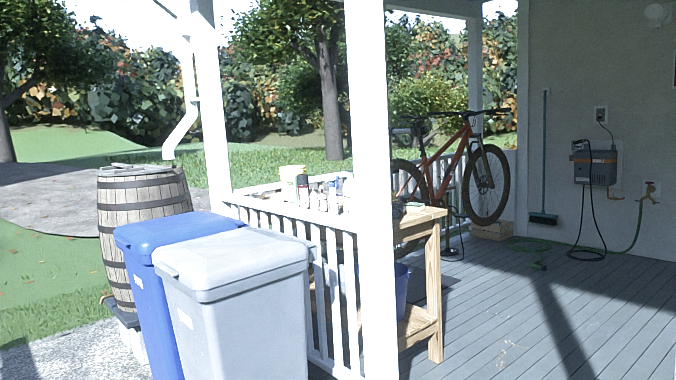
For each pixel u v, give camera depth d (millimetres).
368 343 1911
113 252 2508
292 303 1742
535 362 2370
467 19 4556
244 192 3006
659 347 2439
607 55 3803
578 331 2659
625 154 3808
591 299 3072
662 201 3657
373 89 1710
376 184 1763
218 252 1650
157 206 2508
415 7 3927
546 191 4378
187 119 2822
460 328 2781
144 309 2162
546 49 4181
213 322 1530
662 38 3495
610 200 3950
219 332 1548
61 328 3133
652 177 3685
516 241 4413
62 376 2516
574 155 3949
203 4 2704
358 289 2594
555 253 4041
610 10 3733
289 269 1694
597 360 2353
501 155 3999
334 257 2097
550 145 4277
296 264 1713
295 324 1765
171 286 1732
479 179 3885
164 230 2045
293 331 1763
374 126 1730
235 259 1582
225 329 1562
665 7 3409
